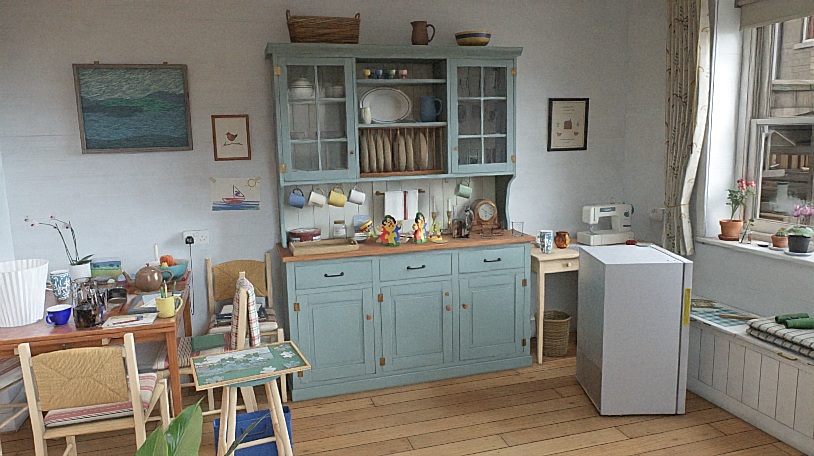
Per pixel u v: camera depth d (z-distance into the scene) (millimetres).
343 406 3336
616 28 4223
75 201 3388
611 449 2814
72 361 2146
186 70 3424
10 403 3020
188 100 3449
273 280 3780
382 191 3863
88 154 3373
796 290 3102
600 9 4165
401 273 3496
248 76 3559
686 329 3041
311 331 3396
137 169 3457
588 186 4345
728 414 3124
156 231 3536
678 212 3734
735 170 3666
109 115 3351
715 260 3617
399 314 3533
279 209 3609
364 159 3563
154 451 1362
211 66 3492
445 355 3657
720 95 3561
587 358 3343
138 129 3405
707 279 3690
